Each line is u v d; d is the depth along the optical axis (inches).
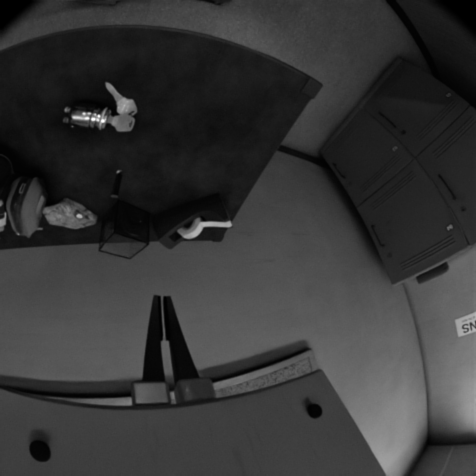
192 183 12.80
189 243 22.78
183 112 7.76
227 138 9.96
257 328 21.27
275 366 19.19
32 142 5.29
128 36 3.32
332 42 18.61
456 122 13.39
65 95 4.36
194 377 2.99
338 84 28.25
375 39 15.18
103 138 7.49
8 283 11.35
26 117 3.94
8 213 5.49
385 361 27.06
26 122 4.15
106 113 5.76
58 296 14.08
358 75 25.13
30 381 8.99
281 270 26.35
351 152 38.23
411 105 20.57
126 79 5.17
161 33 3.70
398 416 22.42
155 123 7.88
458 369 22.41
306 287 26.80
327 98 32.15
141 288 18.32
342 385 21.69
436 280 32.84
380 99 26.51
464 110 10.68
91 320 14.81
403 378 27.30
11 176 5.07
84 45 2.77
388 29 11.52
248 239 26.51
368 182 35.66
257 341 20.55
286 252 28.24
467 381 18.63
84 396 11.27
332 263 31.65
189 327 18.54
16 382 7.96
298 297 25.45
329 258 31.89
